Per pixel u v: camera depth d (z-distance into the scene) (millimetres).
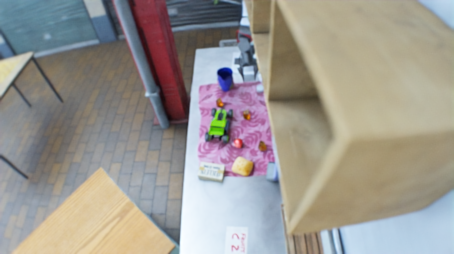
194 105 1344
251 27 817
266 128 1203
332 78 209
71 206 1066
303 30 267
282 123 532
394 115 176
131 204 1067
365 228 614
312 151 479
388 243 490
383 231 518
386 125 170
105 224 1004
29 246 920
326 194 248
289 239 822
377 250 536
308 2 320
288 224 390
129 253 917
